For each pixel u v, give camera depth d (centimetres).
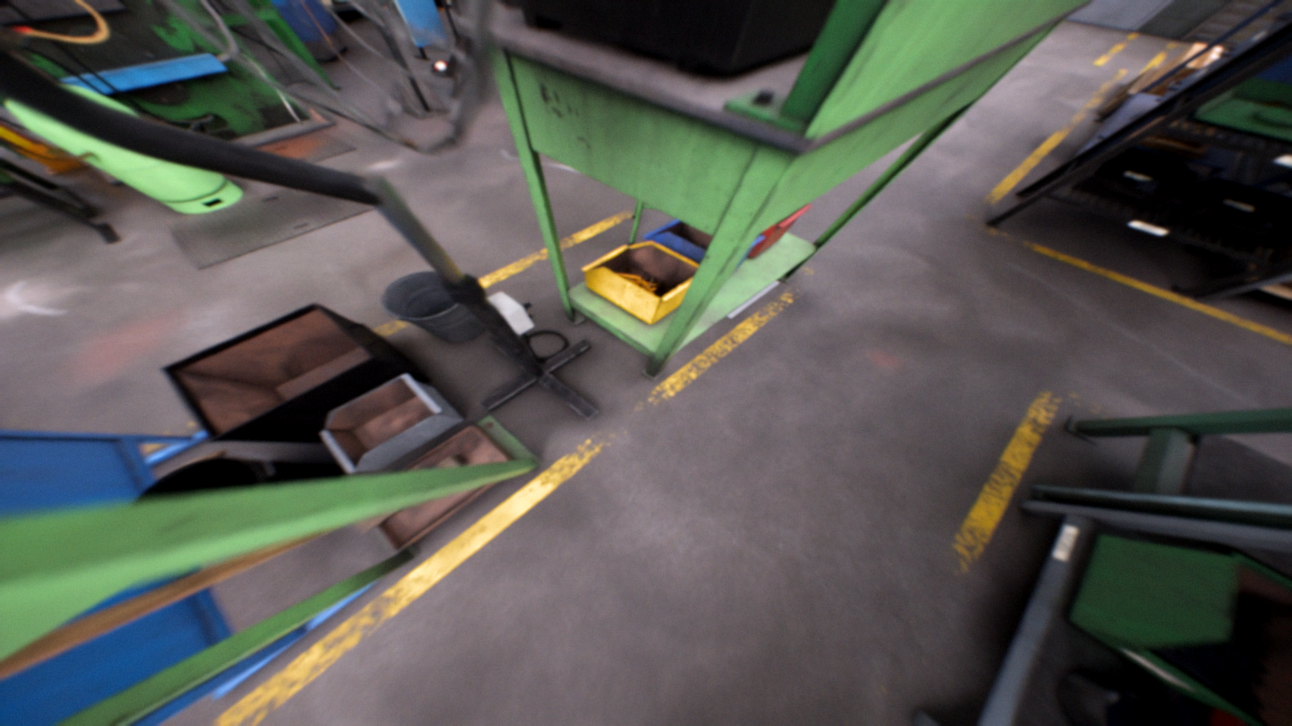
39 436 65.3
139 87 143.8
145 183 128.8
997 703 59.7
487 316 55.5
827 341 115.9
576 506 85.2
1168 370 113.0
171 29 139.2
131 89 142.9
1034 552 82.2
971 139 202.0
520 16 37.3
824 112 21.4
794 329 118.4
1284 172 124.4
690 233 107.4
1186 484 74.3
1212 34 316.9
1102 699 54.8
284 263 129.7
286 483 69.7
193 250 131.5
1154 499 70.1
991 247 146.3
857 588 77.2
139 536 13.2
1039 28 41.8
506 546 80.0
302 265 129.4
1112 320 124.7
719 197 34.2
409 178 163.7
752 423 98.7
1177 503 67.5
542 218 65.0
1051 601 66.8
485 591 75.1
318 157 170.9
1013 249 146.0
